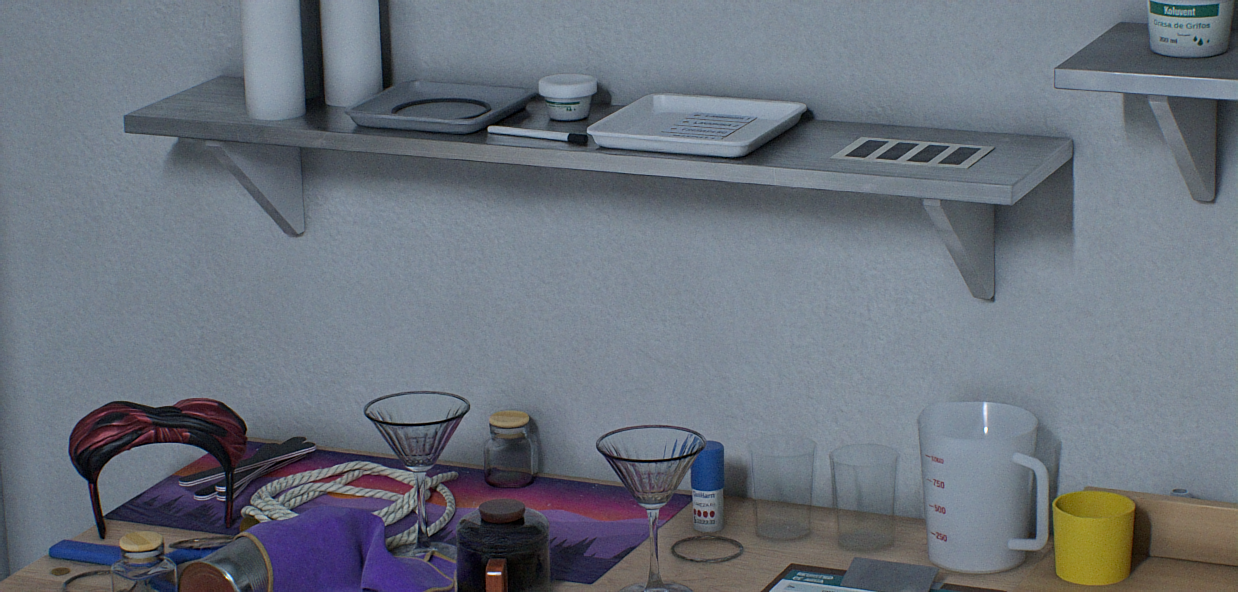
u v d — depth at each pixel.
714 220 3.504
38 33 3.791
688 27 3.457
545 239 3.593
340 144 3.432
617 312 3.581
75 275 3.859
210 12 3.690
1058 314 3.374
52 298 3.881
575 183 3.560
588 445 3.639
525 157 3.348
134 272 3.824
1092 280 3.350
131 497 3.911
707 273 3.524
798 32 3.409
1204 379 3.329
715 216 3.503
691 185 3.505
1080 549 3.238
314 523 3.311
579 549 3.434
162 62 3.733
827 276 3.468
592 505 3.560
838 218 3.446
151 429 3.470
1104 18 3.272
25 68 3.811
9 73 3.822
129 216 3.806
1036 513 3.443
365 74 3.534
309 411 3.777
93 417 3.469
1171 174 3.286
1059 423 3.406
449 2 3.564
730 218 3.496
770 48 3.426
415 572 3.318
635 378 3.593
